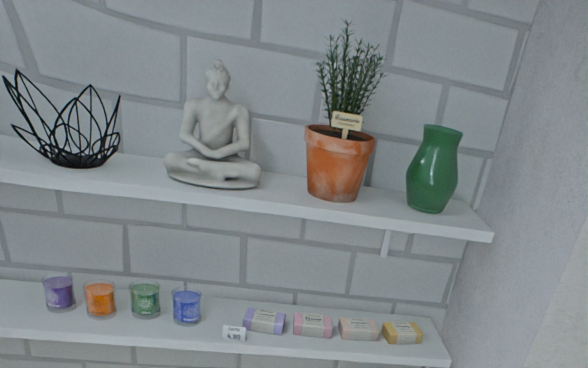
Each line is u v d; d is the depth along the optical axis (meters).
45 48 0.858
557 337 0.880
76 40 0.855
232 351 1.031
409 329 1.151
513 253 0.968
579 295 0.835
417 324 1.241
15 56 0.862
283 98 0.953
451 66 0.961
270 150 1.005
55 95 0.893
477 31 0.930
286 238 1.118
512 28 0.937
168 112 0.937
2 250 1.036
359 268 1.183
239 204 0.862
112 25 0.849
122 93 0.906
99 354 1.213
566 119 0.814
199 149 0.857
